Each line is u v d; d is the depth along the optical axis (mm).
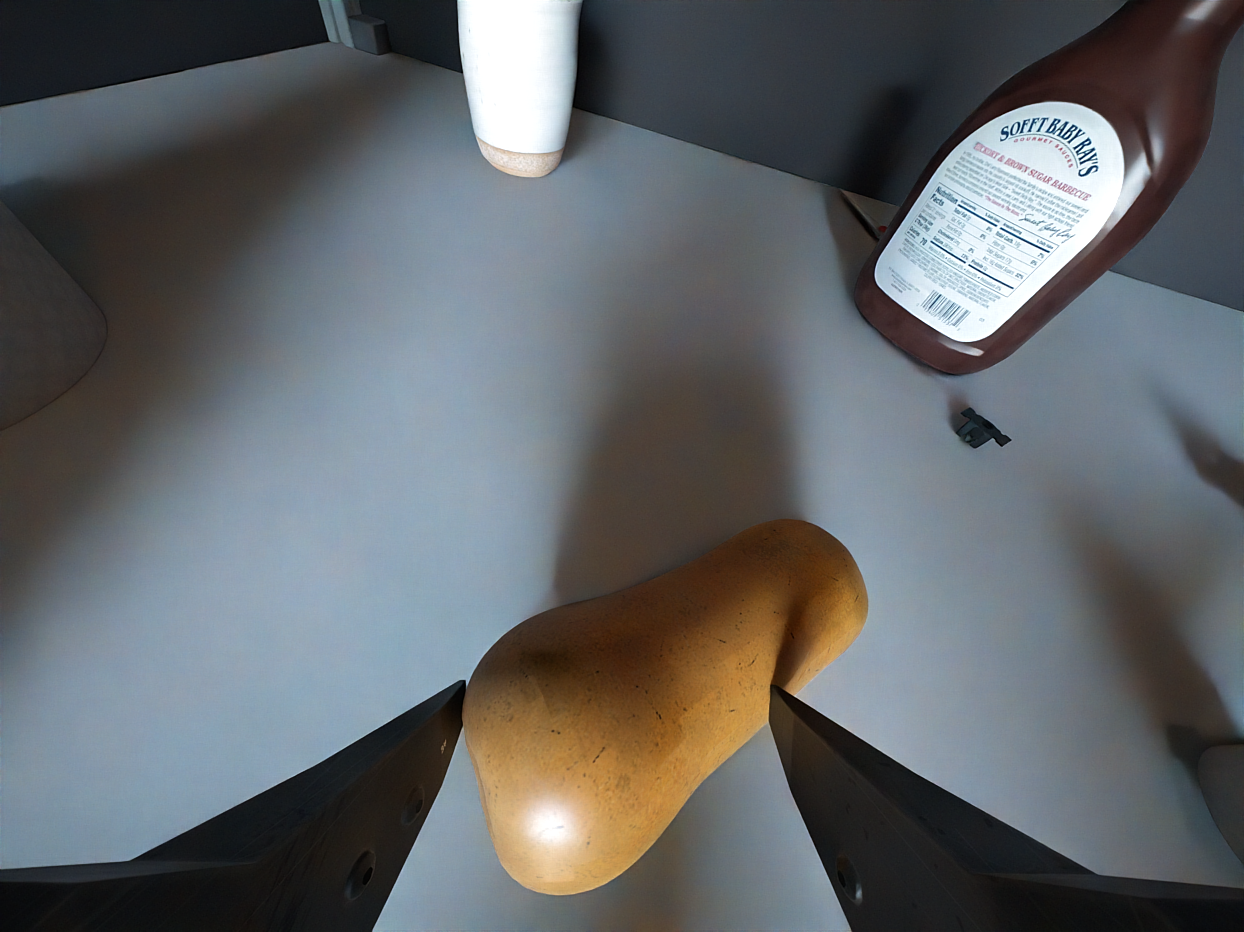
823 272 359
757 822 127
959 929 56
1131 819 146
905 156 464
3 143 261
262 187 283
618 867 85
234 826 60
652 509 186
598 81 479
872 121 449
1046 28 376
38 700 115
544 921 107
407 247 272
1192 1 169
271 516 155
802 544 134
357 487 168
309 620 137
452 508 170
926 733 151
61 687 117
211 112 334
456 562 157
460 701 106
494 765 84
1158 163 189
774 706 107
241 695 123
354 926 71
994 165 226
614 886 113
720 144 496
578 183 377
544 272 283
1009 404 288
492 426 198
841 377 272
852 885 74
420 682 133
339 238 265
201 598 136
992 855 57
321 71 428
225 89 363
